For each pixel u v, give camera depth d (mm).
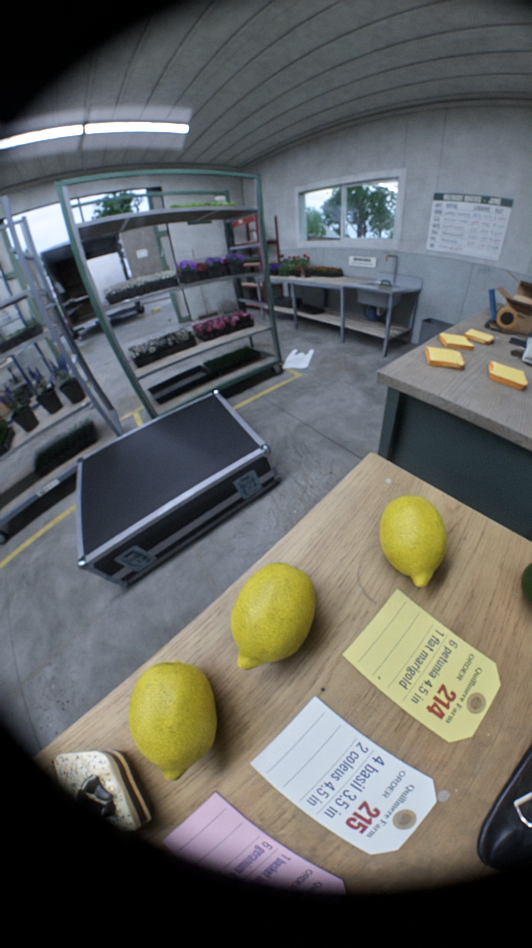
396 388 641
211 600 814
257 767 89
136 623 657
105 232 864
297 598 165
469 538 273
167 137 1430
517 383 628
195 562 927
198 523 986
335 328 3600
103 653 512
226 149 2176
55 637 457
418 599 219
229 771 82
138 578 806
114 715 85
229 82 858
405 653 177
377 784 87
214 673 146
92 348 3186
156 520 791
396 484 335
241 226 3743
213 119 1372
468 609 209
